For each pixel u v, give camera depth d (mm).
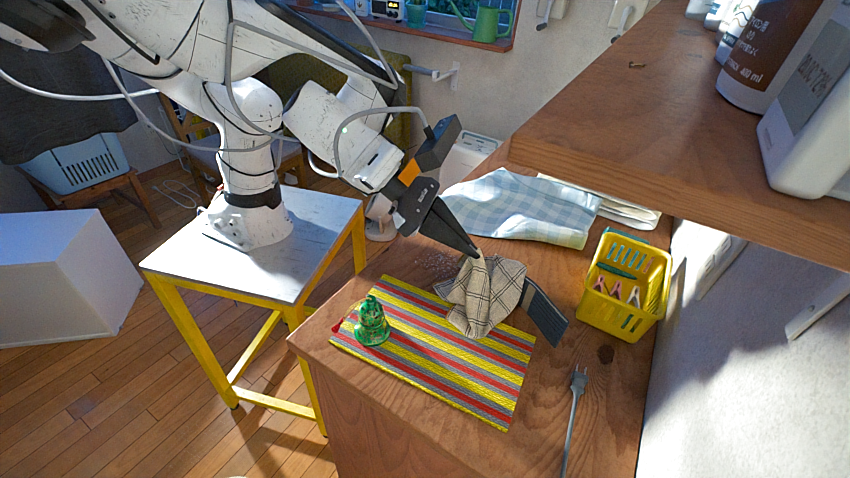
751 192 175
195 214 2108
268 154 806
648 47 413
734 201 172
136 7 386
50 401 1273
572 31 1489
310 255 885
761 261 405
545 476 470
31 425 1212
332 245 920
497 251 800
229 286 796
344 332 613
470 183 926
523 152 215
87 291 1343
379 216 1881
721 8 502
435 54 1854
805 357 276
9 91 1130
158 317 1561
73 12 404
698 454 358
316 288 1736
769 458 266
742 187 178
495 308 632
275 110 691
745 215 172
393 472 701
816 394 250
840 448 216
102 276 1427
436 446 499
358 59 543
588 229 875
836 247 160
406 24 1785
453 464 521
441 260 767
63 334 1430
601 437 511
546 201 939
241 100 652
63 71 1219
